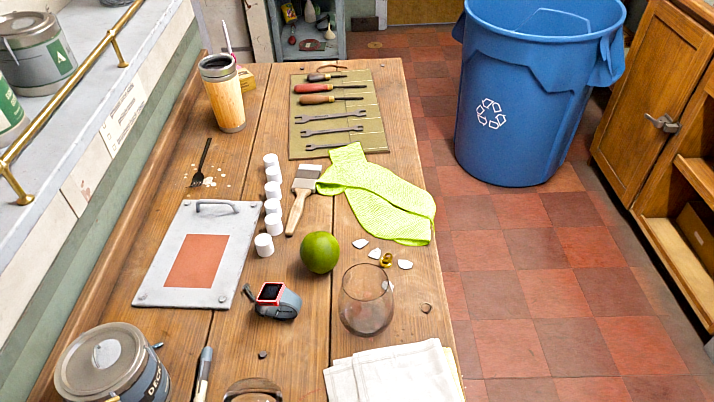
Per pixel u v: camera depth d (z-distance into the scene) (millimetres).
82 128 500
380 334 746
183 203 972
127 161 932
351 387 677
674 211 1949
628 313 1763
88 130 506
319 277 832
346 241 892
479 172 2293
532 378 1593
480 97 2050
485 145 2172
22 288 639
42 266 679
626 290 1837
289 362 717
